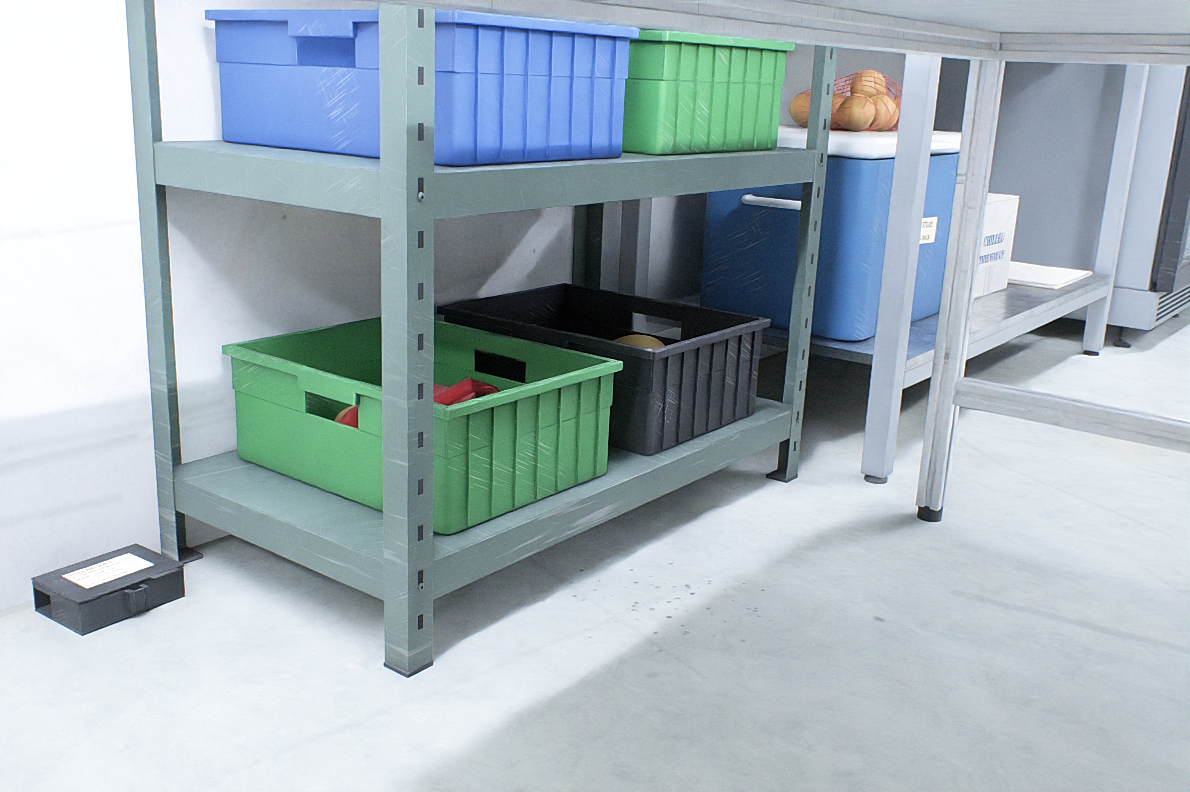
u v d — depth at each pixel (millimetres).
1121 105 2667
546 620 1343
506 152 1212
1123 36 1415
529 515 1335
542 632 1314
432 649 1265
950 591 1465
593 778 1046
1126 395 2459
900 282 1756
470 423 1248
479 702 1163
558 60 1251
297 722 1115
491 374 1702
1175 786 1070
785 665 1262
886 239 1757
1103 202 2851
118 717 1111
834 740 1122
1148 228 2800
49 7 1224
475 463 1274
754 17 1039
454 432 1237
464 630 1311
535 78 1226
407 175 1065
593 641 1298
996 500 1797
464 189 1131
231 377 1501
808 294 1766
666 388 1549
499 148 1203
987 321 2151
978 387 1611
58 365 1311
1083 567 1556
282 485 1398
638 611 1375
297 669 1212
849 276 1903
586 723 1134
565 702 1170
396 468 1152
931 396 1656
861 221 1874
